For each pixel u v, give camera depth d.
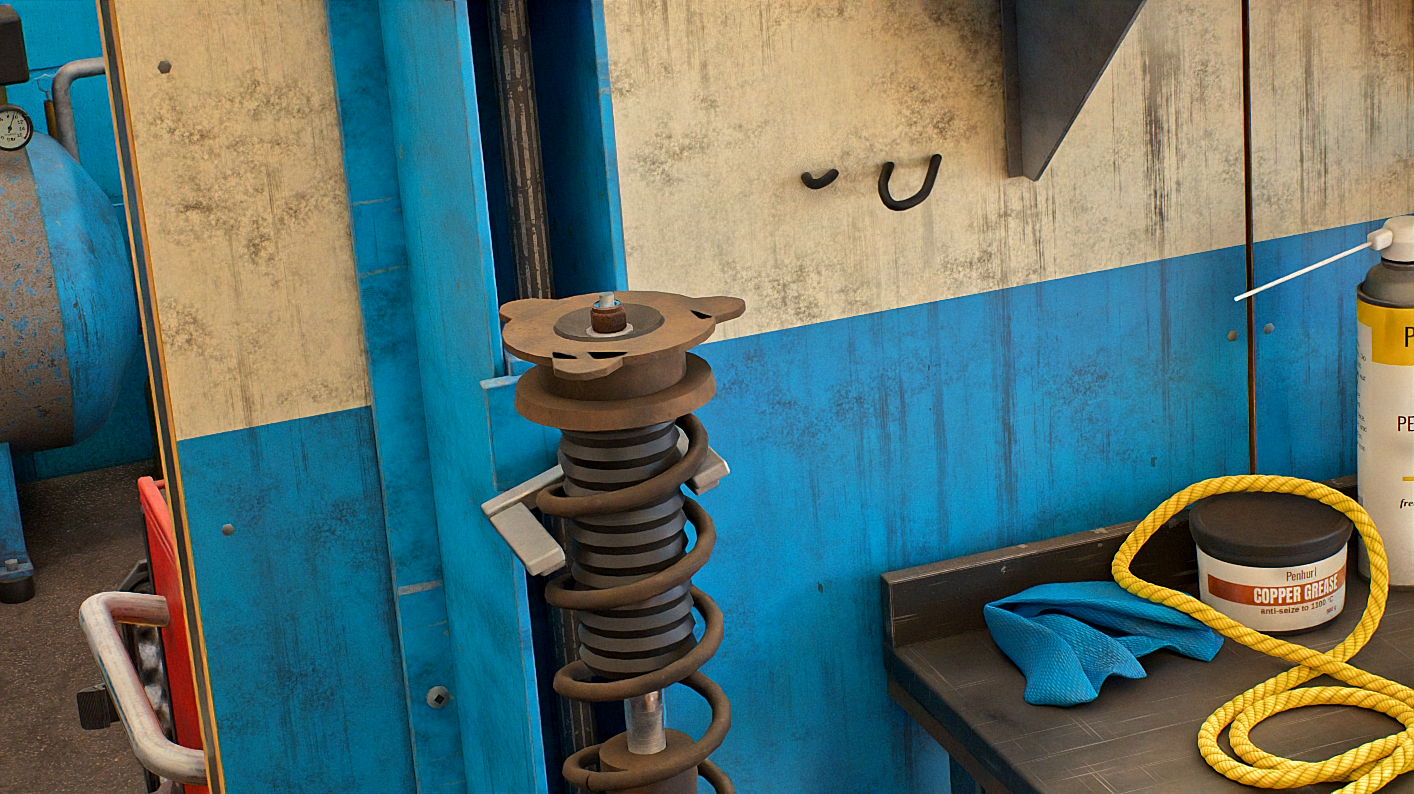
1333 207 2.176
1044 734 1.976
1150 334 2.158
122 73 1.872
